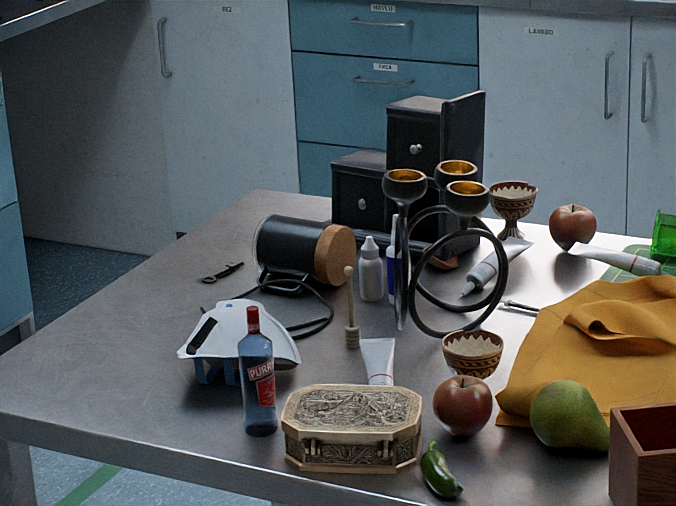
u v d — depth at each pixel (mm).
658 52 3664
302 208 2420
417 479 1633
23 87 4643
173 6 4258
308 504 1654
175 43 4301
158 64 4355
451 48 3912
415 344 1940
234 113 4296
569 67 3783
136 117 4486
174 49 4310
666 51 3654
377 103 4071
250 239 2307
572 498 1582
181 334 2004
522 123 3897
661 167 3768
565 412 1634
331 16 4039
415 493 1606
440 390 1696
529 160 3927
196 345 1908
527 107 3875
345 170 2241
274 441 1725
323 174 4233
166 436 1749
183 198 4491
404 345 1939
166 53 4328
